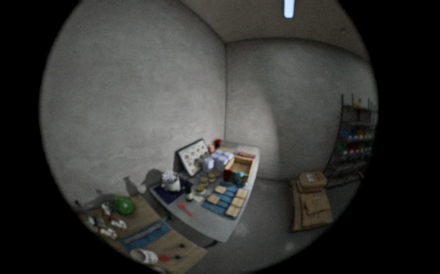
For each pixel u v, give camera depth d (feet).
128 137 1.685
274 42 4.060
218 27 4.091
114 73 1.287
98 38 0.655
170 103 2.751
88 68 0.709
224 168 2.857
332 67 1.981
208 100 4.531
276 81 4.465
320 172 2.283
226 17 3.205
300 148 3.758
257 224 1.768
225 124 6.476
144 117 2.066
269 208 2.505
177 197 1.839
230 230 0.858
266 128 5.013
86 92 0.778
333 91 2.243
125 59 1.430
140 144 1.950
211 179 2.540
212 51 4.519
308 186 2.046
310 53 2.835
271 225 1.417
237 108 5.936
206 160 3.154
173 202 1.636
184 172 3.021
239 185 2.354
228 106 6.257
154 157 2.282
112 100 1.342
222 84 5.747
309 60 3.005
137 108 1.892
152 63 2.070
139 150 1.910
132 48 1.493
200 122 4.113
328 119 2.609
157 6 1.512
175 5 2.015
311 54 2.809
